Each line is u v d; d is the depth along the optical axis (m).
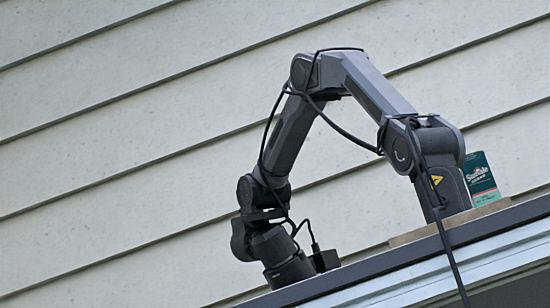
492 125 3.078
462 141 2.019
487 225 1.877
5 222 3.282
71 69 3.359
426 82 3.140
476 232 1.878
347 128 3.146
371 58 3.179
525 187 3.001
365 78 2.123
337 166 3.116
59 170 3.278
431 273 1.889
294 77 2.247
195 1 3.343
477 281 1.868
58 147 3.303
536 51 3.100
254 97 3.219
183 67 3.279
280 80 3.219
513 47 3.118
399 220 3.047
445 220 1.905
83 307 3.163
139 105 3.291
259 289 3.089
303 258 2.423
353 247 3.050
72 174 3.264
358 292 1.901
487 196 2.145
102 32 3.377
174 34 3.321
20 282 3.209
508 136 3.058
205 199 3.169
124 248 3.174
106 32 3.374
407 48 3.166
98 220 3.220
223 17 3.304
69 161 3.280
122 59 3.332
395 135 2.016
